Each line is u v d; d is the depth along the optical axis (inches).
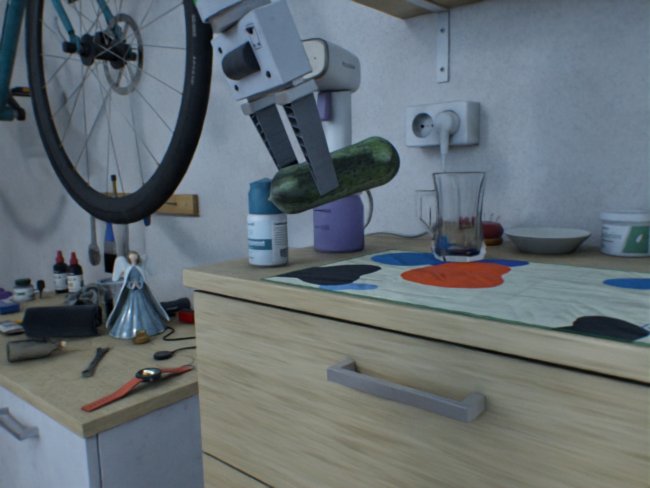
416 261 25.96
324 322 20.55
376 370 19.20
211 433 26.34
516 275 22.18
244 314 23.58
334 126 29.08
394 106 37.68
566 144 30.68
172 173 38.02
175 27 52.50
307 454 22.08
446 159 35.62
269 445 23.58
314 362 21.16
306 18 41.80
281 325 22.13
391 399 17.45
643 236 25.81
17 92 63.41
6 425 35.89
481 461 16.94
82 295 58.05
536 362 15.47
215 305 24.85
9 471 40.35
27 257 83.42
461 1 32.68
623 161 28.93
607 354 13.77
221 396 25.43
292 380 22.11
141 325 46.38
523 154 32.32
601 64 29.03
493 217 34.02
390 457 19.28
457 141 33.02
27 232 82.21
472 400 16.21
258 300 22.27
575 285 20.12
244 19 19.17
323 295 19.89
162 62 54.58
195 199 53.29
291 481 22.93
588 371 14.71
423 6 32.99
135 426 33.28
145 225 56.40
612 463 14.40
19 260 85.67
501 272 22.85
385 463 19.47
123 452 32.79
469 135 32.80
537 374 15.42
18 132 79.76
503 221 33.63
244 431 24.62
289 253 29.63
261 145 46.78
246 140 47.94
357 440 20.21
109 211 44.62
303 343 21.43
